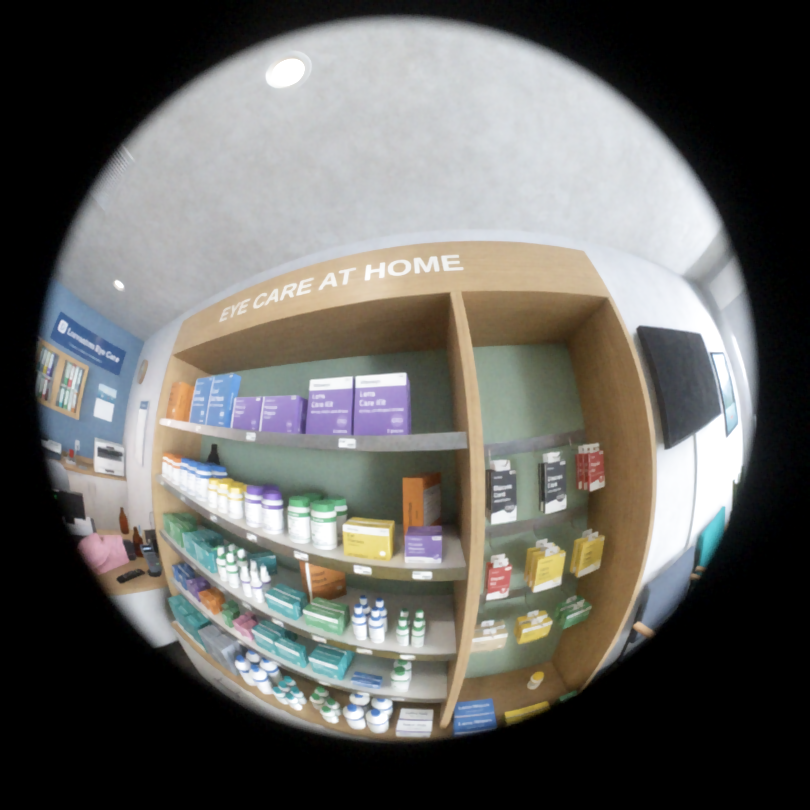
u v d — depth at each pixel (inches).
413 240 37.78
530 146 16.71
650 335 19.52
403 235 38.91
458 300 17.14
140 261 25.05
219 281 44.33
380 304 19.33
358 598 16.76
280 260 42.83
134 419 43.52
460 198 30.18
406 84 10.13
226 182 20.18
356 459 25.21
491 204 30.34
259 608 10.71
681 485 11.34
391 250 20.79
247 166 18.99
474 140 18.56
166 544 14.89
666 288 23.31
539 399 23.48
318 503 15.50
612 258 29.09
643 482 9.36
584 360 20.84
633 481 10.77
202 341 23.16
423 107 13.98
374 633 9.82
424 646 8.78
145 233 19.21
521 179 23.57
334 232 37.75
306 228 35.69
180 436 25.89
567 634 8.31
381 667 9.57
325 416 17.39
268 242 37.02
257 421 18.46
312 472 25.50
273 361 30.68
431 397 26.20
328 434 16.81
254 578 13.05
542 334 23.39
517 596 14.91
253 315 21.75
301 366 31.21
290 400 18.48
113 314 35.49
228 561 13.89
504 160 20.89
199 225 26.23
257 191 24.63
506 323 21.76
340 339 25.33
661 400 16.54
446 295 18.04
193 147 9.79
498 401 24.49
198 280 41.34
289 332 23.11
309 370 30.68
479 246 19.10
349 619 12.45
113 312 34.58
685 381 14.78
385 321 22.03
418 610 11.71
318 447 15.66
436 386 26.54
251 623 11.24
